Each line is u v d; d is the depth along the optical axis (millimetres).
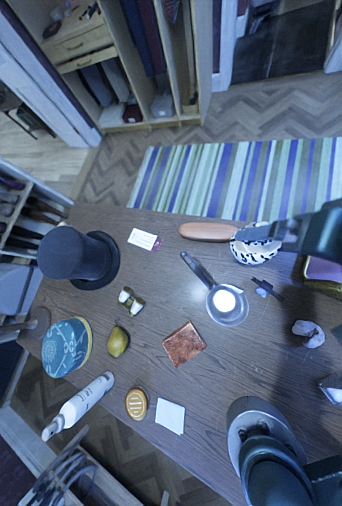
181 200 1569
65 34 1296
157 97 1786
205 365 387
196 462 346
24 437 1369
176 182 1645
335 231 113
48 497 858
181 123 1807
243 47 1855
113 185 1937
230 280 420
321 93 1407
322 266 363
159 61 1285
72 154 2395
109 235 591
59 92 1676
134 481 1100
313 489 230
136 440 1160
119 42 1299
